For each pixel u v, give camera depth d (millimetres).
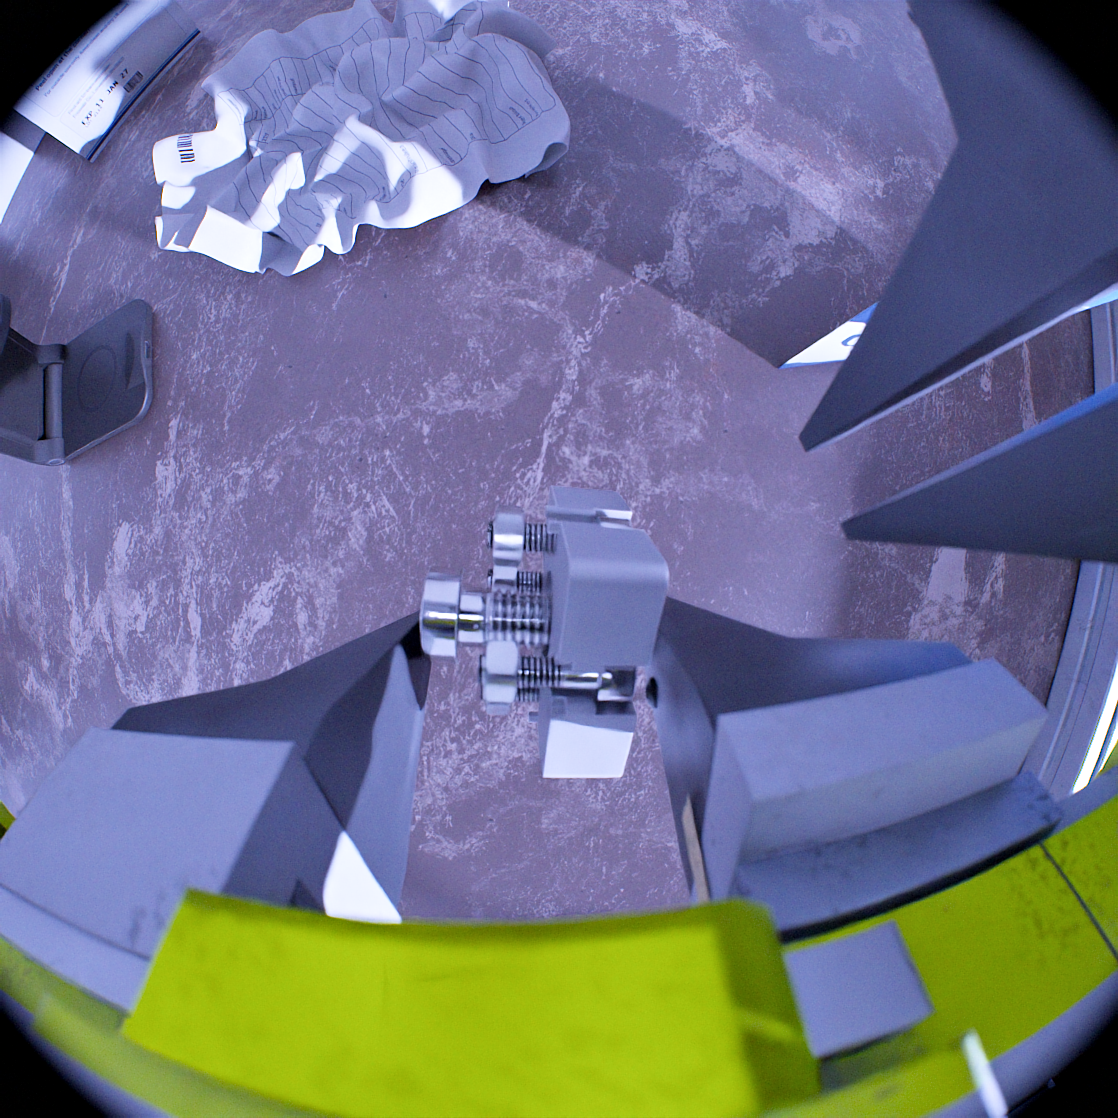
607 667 82
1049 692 187
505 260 170
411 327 172
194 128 158
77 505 178
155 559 181
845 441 176
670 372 174
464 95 148
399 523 179
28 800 197
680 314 172
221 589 182
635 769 189
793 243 168
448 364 174
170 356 172
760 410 175
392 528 180
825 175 164
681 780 67
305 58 143
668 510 179
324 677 69
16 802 197
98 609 183
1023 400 173
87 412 168
